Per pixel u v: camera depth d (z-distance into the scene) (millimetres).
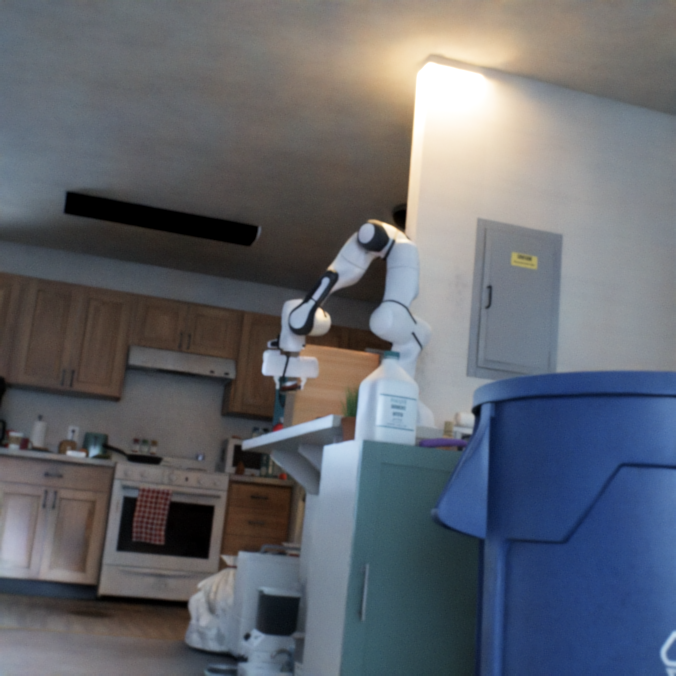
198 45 3903
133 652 4096
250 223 6131
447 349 3592
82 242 6929
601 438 1504
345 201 5562
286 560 4132
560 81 3909
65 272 7172
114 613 5634
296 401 3558
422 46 3741
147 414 7169
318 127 4585
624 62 3708
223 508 6558
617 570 1465
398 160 4889
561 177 3876
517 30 3558
